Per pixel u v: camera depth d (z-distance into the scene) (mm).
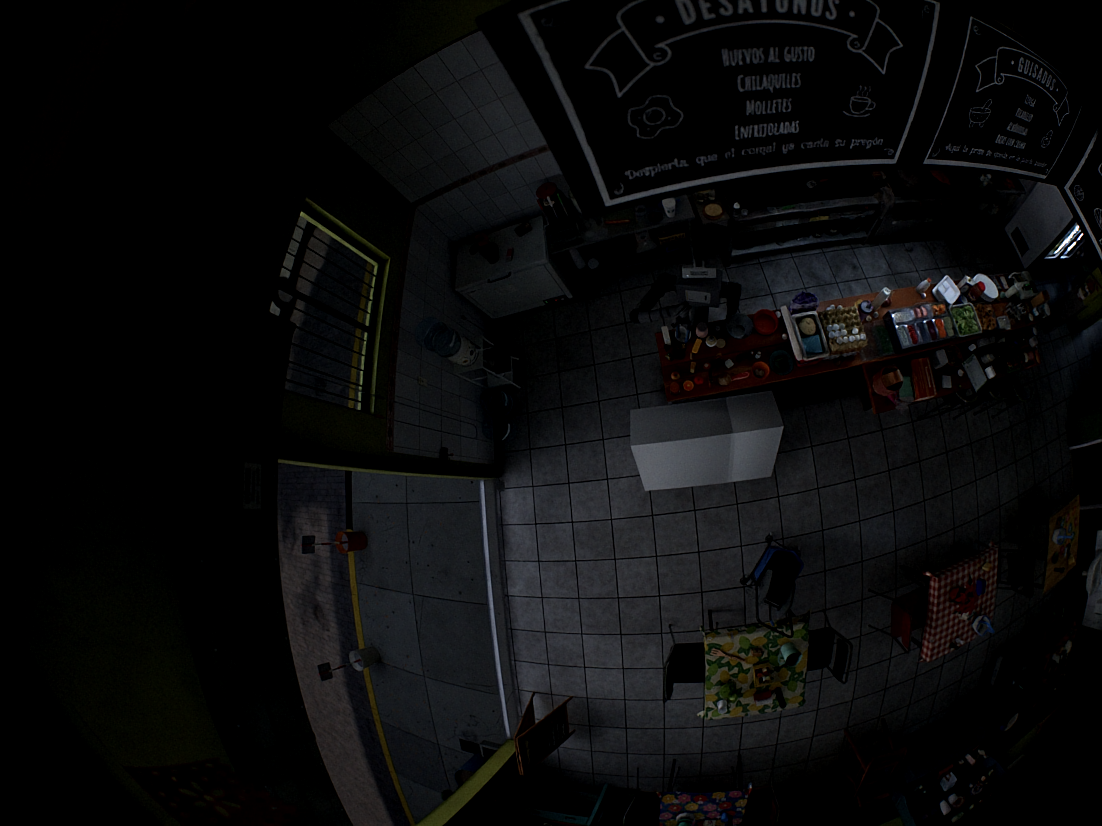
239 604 924
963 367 1733
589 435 3630
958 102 505
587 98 937
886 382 1875
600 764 2567
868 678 1893
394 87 1939
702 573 2899
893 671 1784
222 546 947
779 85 801
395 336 2779
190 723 552
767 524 2799
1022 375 1776
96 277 666
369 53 1607
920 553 2073
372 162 2589
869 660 1966
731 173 1245
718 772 2110
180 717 524
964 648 1403
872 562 2286
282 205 1779
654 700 2663
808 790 1536
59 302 473
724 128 1027
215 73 1028
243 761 556
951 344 1708
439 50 1722
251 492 1142
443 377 3330
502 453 3932
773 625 1846
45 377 416
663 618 2903
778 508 2797
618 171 1261
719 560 2876
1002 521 1626
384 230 2779
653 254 3584
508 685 3198
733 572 2797
